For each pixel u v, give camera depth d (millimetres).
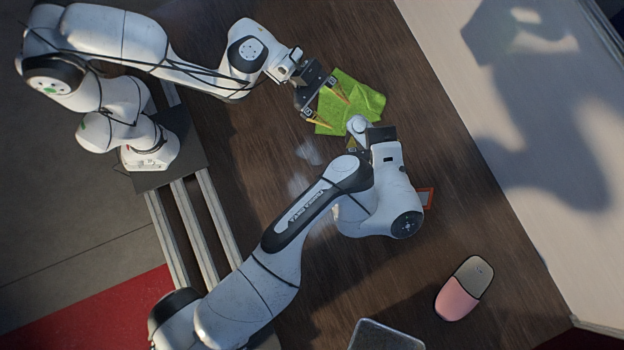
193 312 648
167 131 1384
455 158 1463
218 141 1470
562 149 1049
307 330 1308
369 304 1331
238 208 1408
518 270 1364
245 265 635
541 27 943
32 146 2347
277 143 1470
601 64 831
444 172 1449
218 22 1597
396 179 746
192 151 1411
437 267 1364
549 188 1170
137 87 1070
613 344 2104
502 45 1104
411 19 1553
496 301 1338
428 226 1399
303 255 1369
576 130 974
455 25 1282
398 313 1325
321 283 1346
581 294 1238
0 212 2247
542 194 1215
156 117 1442
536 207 1274
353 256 1370
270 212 1406
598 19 786
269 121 1492
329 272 1356
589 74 869
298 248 629
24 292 2140
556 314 1329
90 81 918
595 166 964
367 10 1618
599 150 931
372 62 1558
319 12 1613
